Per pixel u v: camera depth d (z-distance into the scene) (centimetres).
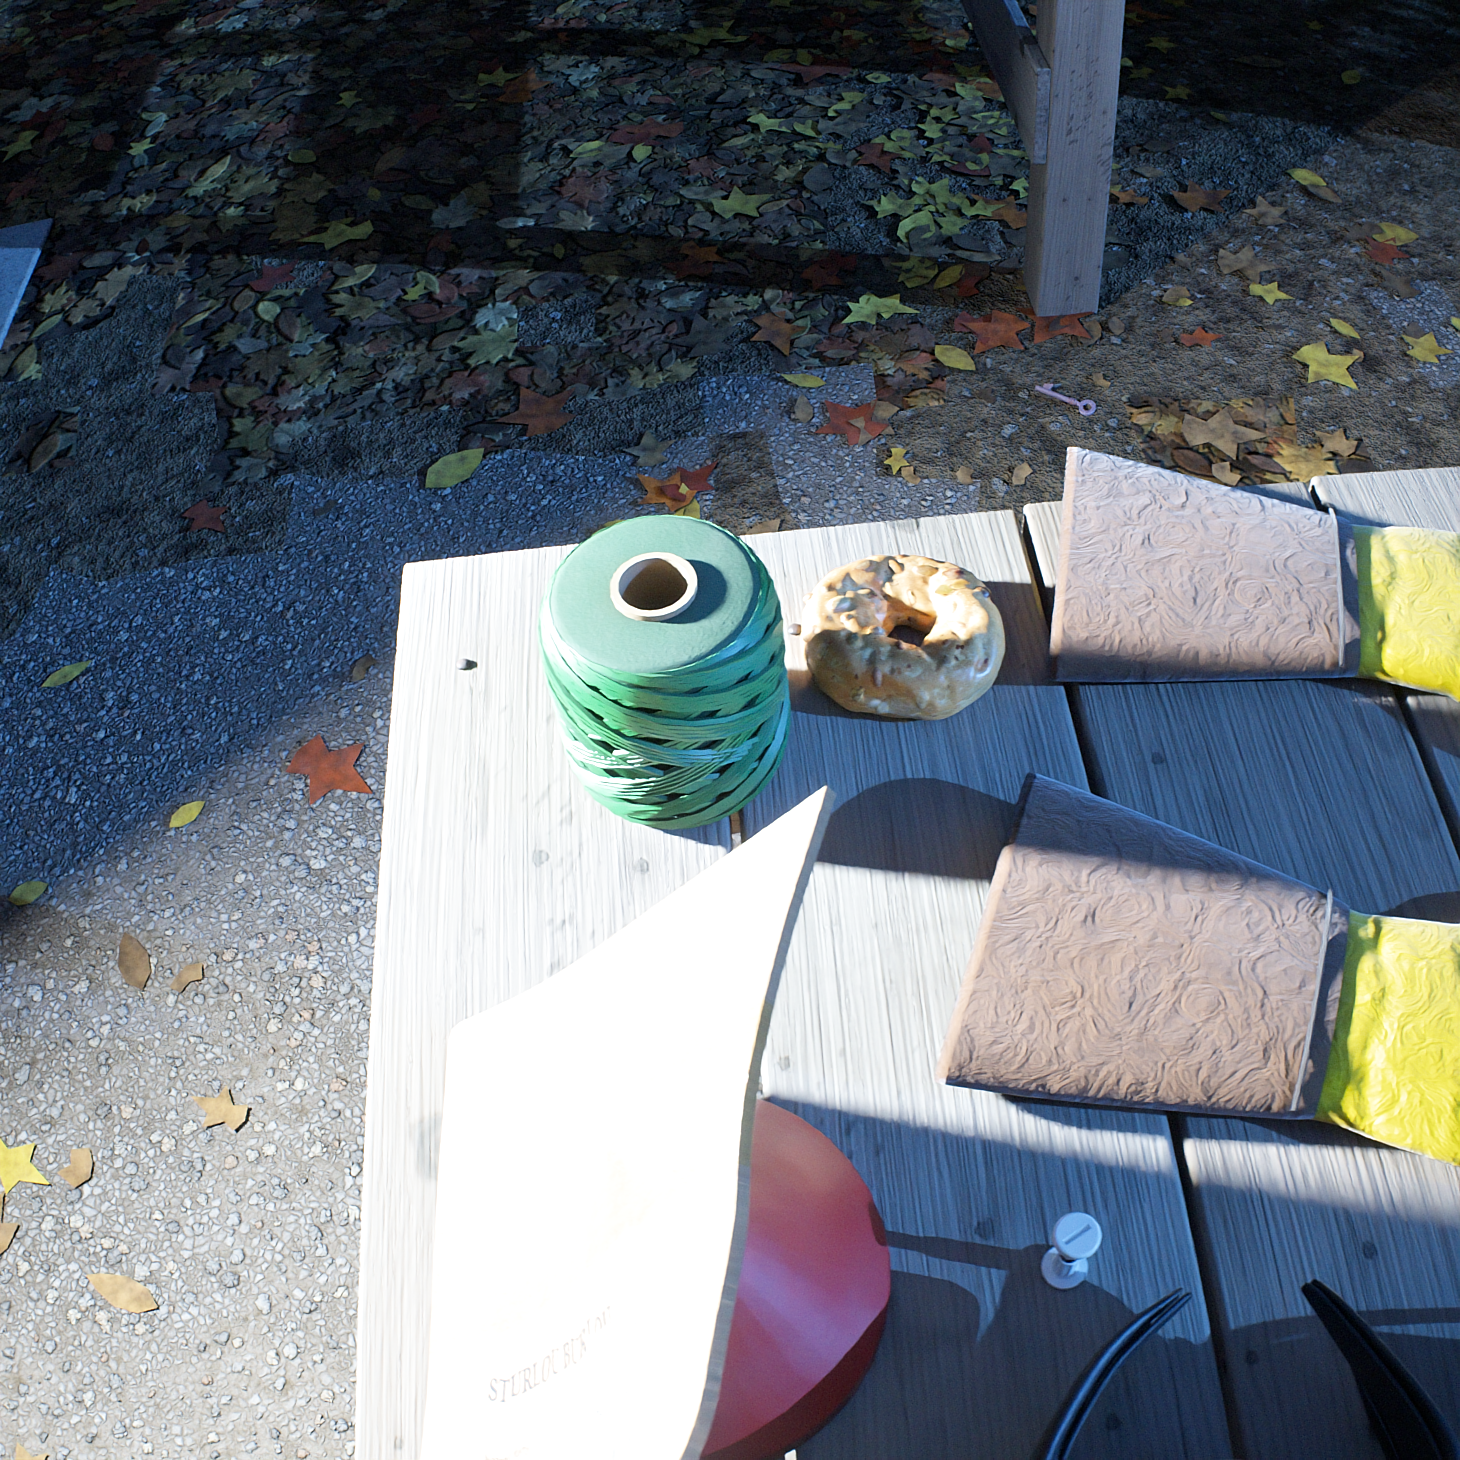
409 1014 59.0
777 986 40.2
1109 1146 53.4
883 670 64.1
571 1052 50.7
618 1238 40.7
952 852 61.6
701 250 221.3
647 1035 44.3
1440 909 57.8
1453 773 61.7
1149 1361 48.4
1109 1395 47.9
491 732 67.2
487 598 72.1
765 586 57.9
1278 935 55.5
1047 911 56.7
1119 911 56.5
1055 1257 50.8
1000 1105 54.8
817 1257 48.2
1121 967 55.1
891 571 67.9
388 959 60.6
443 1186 53.9
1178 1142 54.1
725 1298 34.3
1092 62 175.3
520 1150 51.3
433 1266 52.6
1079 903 56.8
